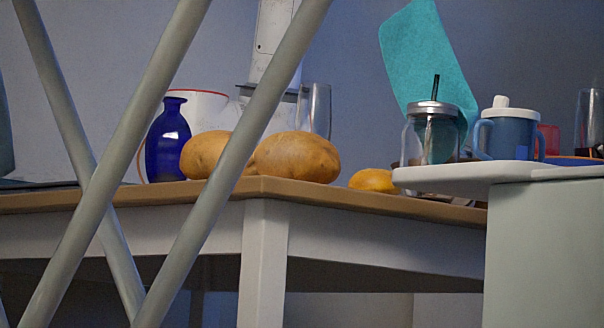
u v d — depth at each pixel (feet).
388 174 8.012
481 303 12.261
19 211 9.053
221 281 11.329
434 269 8.214
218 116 10.022
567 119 14.051
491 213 7.290
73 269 3.795
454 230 8.309
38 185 9.132
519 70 13.734
